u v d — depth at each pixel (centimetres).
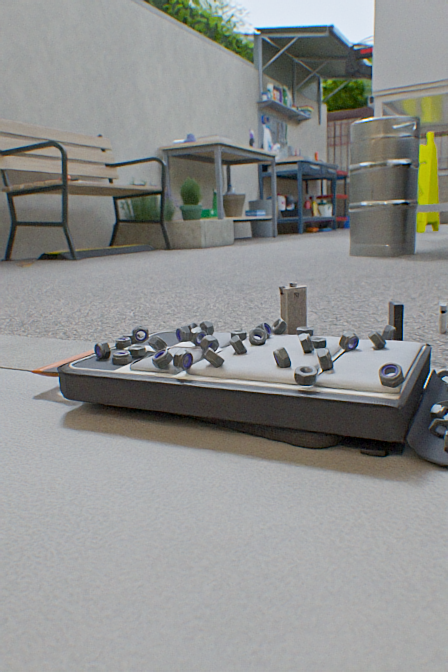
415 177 235.9
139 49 446.2
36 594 26.5
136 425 48.2
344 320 93.3
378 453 39.7
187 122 516.4
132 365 49.5
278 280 160.7
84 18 389.3
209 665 21.8
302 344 49.0
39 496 36.2
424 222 519.4
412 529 30.6
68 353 76.6
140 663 22.1
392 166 229.5
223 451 41.9
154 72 465.9
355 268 187.6
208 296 132.1
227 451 41.9
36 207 358.9
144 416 50.4
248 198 644.7
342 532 30.5
